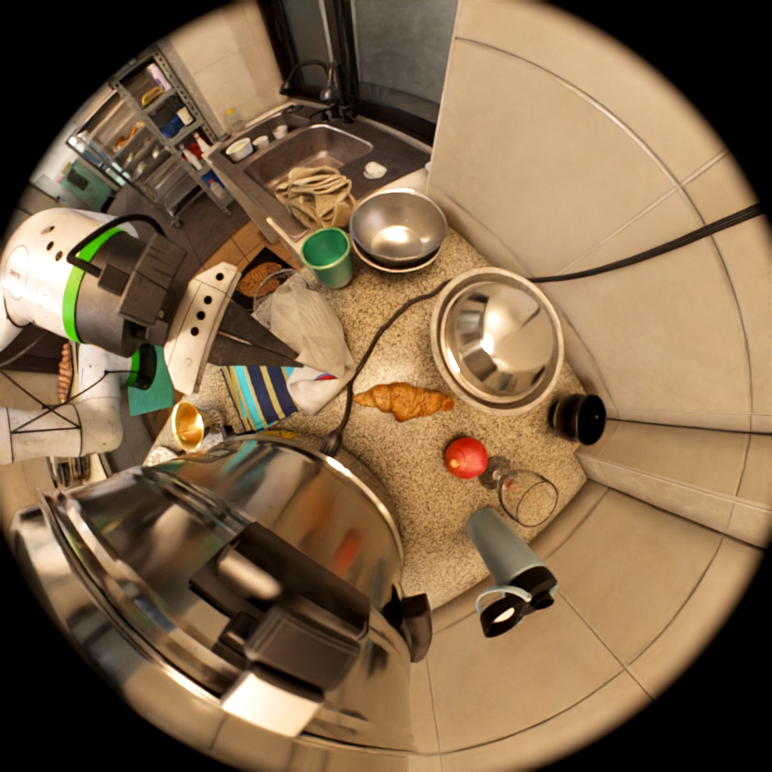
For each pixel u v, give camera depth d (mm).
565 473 393
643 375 230
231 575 66
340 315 405
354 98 392
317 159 628
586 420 350
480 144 199
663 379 190
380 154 470
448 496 393
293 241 463
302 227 460
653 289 146
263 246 1224
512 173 208
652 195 74
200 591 54
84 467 374
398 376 401
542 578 177
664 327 156
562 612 186
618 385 298
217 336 170
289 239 463
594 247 195
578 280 258
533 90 75
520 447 396
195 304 148
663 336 163
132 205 1290
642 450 235
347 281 382
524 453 395
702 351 104
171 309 121
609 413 358
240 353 189
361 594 94
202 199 1254
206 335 160
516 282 285
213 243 1230
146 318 67
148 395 471
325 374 342
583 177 133
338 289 407
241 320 185
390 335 404
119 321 85
